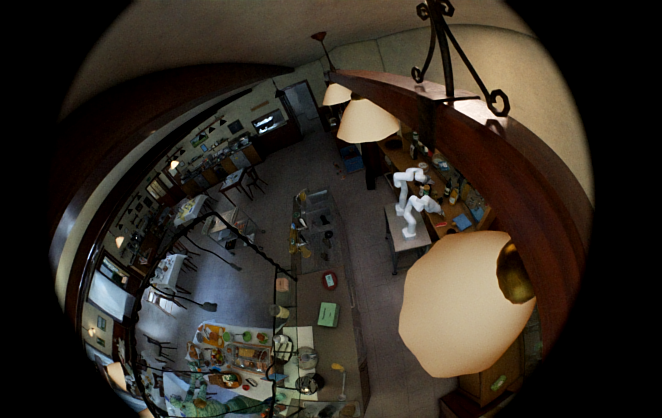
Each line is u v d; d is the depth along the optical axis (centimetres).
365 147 316.5
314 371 96.5
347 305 132.4
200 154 623.4
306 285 158.9
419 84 21.5
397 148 251.7
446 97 14.5
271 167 568.4
